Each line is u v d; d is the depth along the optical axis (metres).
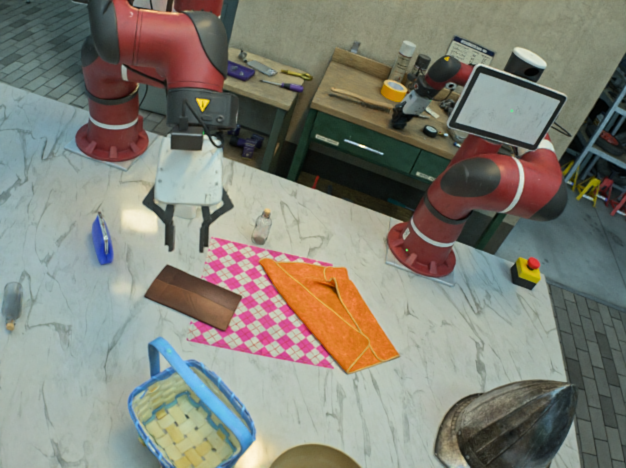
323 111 1.987
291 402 0.932
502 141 1.115
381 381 1.028
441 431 0.969
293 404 0.930
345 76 2.262
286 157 2.817
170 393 0.817
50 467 0.701
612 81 4.154
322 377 0.995
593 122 4.135
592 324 2.837
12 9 3.775
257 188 1.390
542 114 1.070
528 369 1.170
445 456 0.925
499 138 1.109
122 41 0.646
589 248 3.507
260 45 2.430
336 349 1.045
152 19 0.656
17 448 0.703
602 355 2.648
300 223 1.332
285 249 1.241
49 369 0.826
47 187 1.153
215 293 1.056
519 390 0.880
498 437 0.863
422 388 1.043
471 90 1.019
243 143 2.501
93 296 0.972
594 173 4.465
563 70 2.196
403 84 2.372
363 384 1.010
